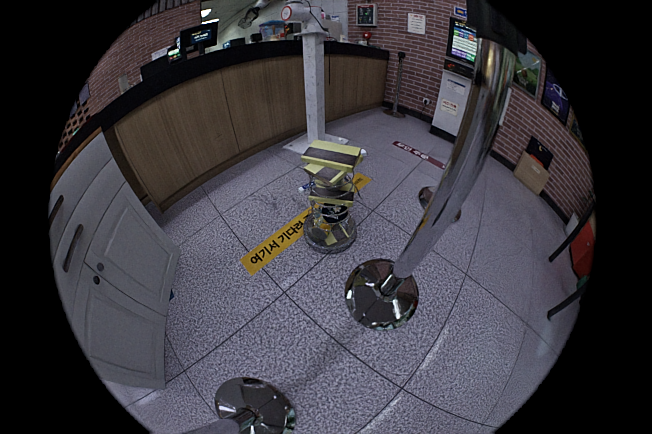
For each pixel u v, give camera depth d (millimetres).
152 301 517
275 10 1971
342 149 571
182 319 590
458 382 388
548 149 802
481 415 206
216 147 1120
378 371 494
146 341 386
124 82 380
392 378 468
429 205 324
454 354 481
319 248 803
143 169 757
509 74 85
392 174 1210
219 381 441
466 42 773
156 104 615
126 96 407
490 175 1296
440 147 1553
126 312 345
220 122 1033
